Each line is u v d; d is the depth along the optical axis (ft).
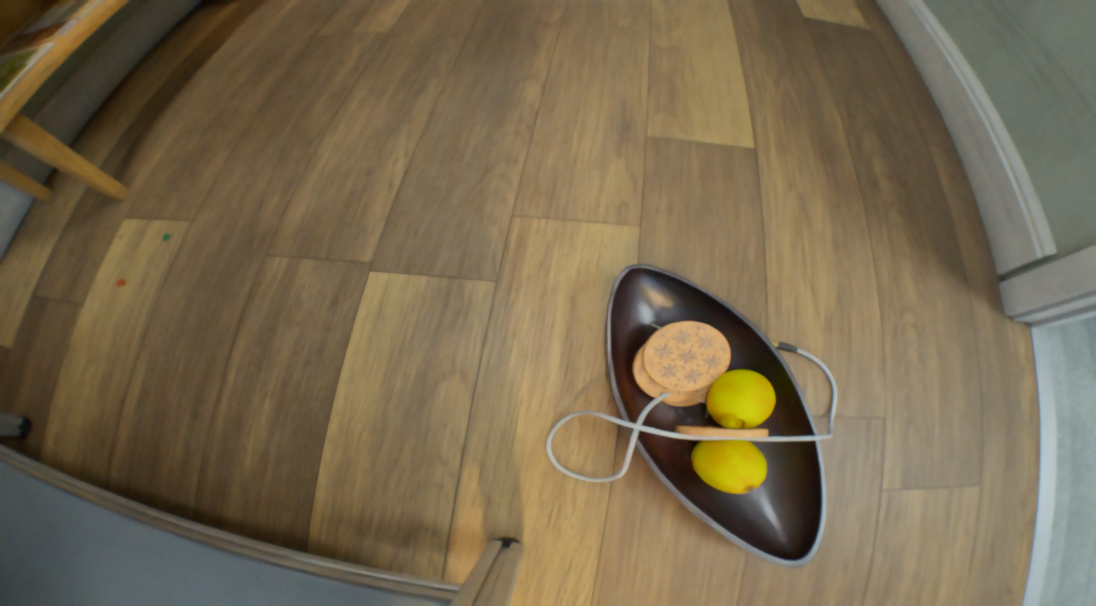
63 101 2.384
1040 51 1.647
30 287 2.114
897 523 1.641
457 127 2.443
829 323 2.002
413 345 1.983
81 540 0.958
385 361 1.956
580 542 1.668
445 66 2.654
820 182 2.299
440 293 2.072
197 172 2.384
